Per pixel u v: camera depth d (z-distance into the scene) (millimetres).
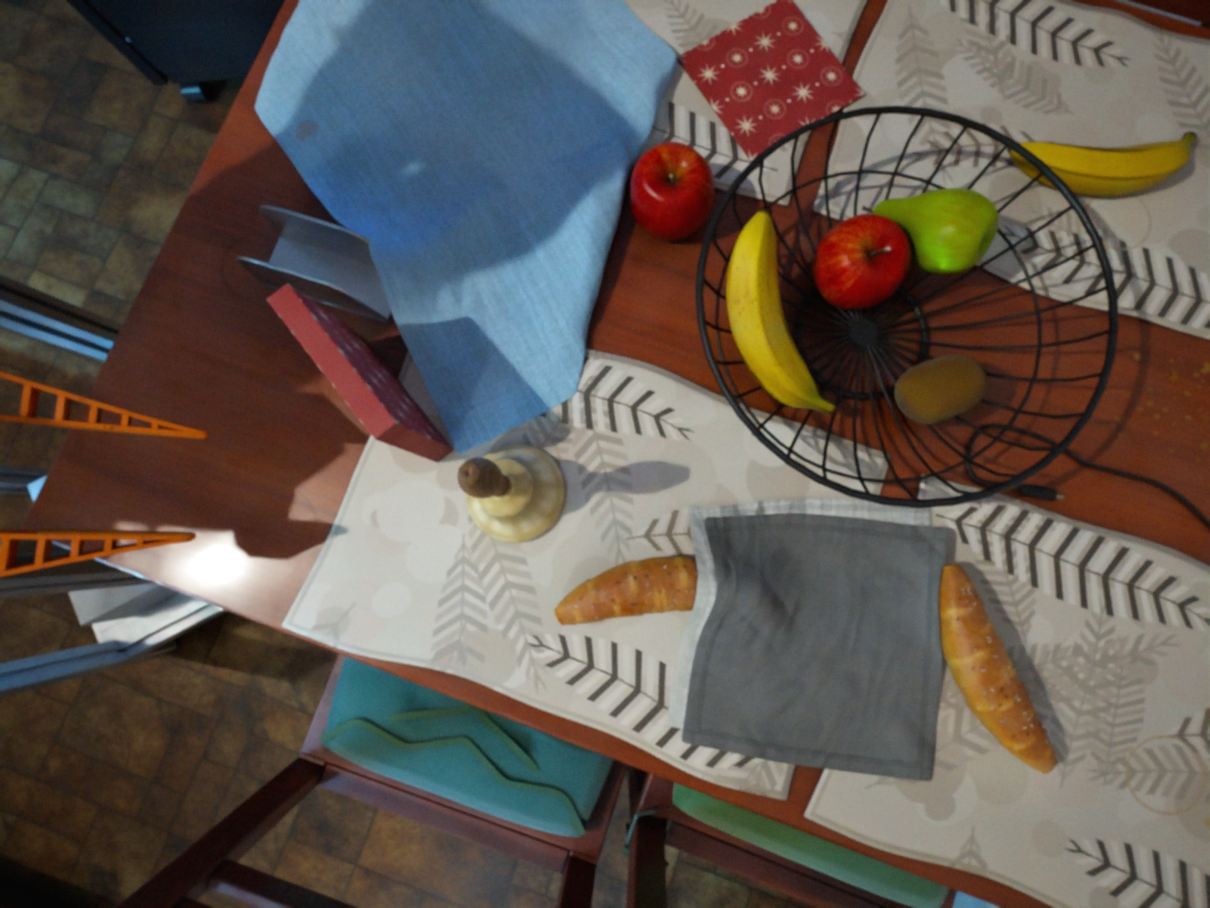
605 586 472
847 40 582
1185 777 484
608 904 1143
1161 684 495
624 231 557
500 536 505
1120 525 516
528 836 753
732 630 482
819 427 529
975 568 508
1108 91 575
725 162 563
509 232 552
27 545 570
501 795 724
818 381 531
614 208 535
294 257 550
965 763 486
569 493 519
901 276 481
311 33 558
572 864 734
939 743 488
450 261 537
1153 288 544
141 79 1405
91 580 634
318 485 522
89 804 1172
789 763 483
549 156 559
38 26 1427
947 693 494
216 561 513
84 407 533
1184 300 542
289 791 701
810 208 560
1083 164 526
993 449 526
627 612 472
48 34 1423
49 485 523
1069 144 533
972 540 511
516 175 558
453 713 734
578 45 577
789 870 746
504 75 561
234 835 614
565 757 728
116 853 1159
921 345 536
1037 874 472
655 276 550
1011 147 470
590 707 492
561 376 530
